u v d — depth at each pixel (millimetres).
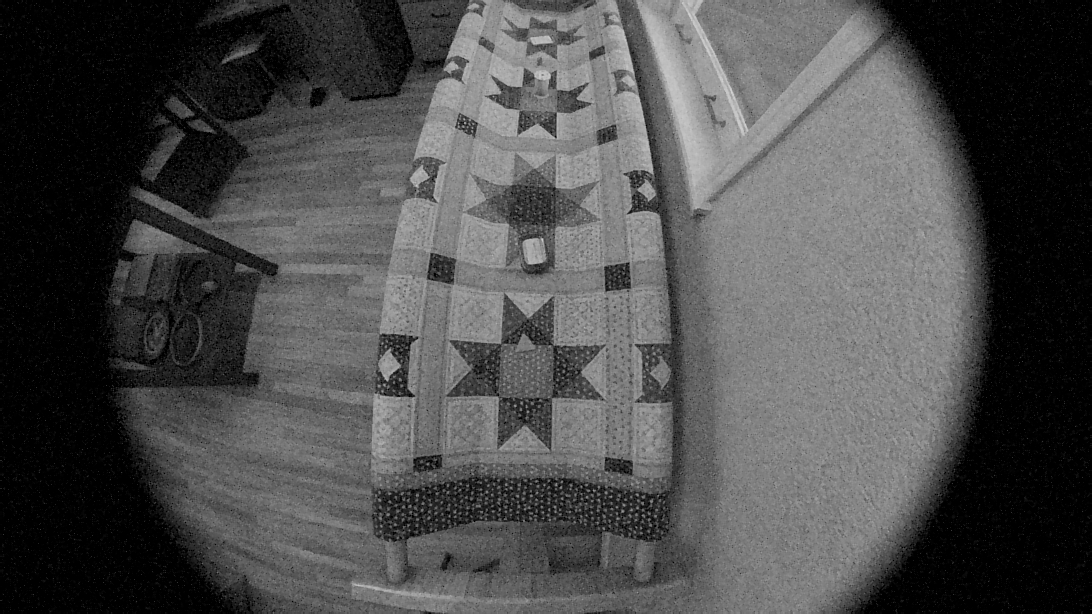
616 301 505
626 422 447
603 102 621
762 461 367
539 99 679
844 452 238
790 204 348
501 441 484
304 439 1060
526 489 465
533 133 647
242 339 1128
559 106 677
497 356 519
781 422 345
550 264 570
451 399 462
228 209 1284
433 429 431
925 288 170
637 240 506
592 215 571
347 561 940
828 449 260
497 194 598
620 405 460
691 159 582
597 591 361
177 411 979
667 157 748
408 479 385
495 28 687
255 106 1403
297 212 1318
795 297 343
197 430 978
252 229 1270
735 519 393
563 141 648
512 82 690
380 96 1542
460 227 528
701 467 524
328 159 1412
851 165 243
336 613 855
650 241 497
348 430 1098
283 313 1186
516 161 623
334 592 886
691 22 651
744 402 431
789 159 340
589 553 1057
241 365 1098
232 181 1330
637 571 385
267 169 1368
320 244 1287
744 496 387
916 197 173
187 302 902
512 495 460
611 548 972
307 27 965
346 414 1114
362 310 1232
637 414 441
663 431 421
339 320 1210
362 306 1236
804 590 227
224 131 1126
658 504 391
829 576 204
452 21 1274
